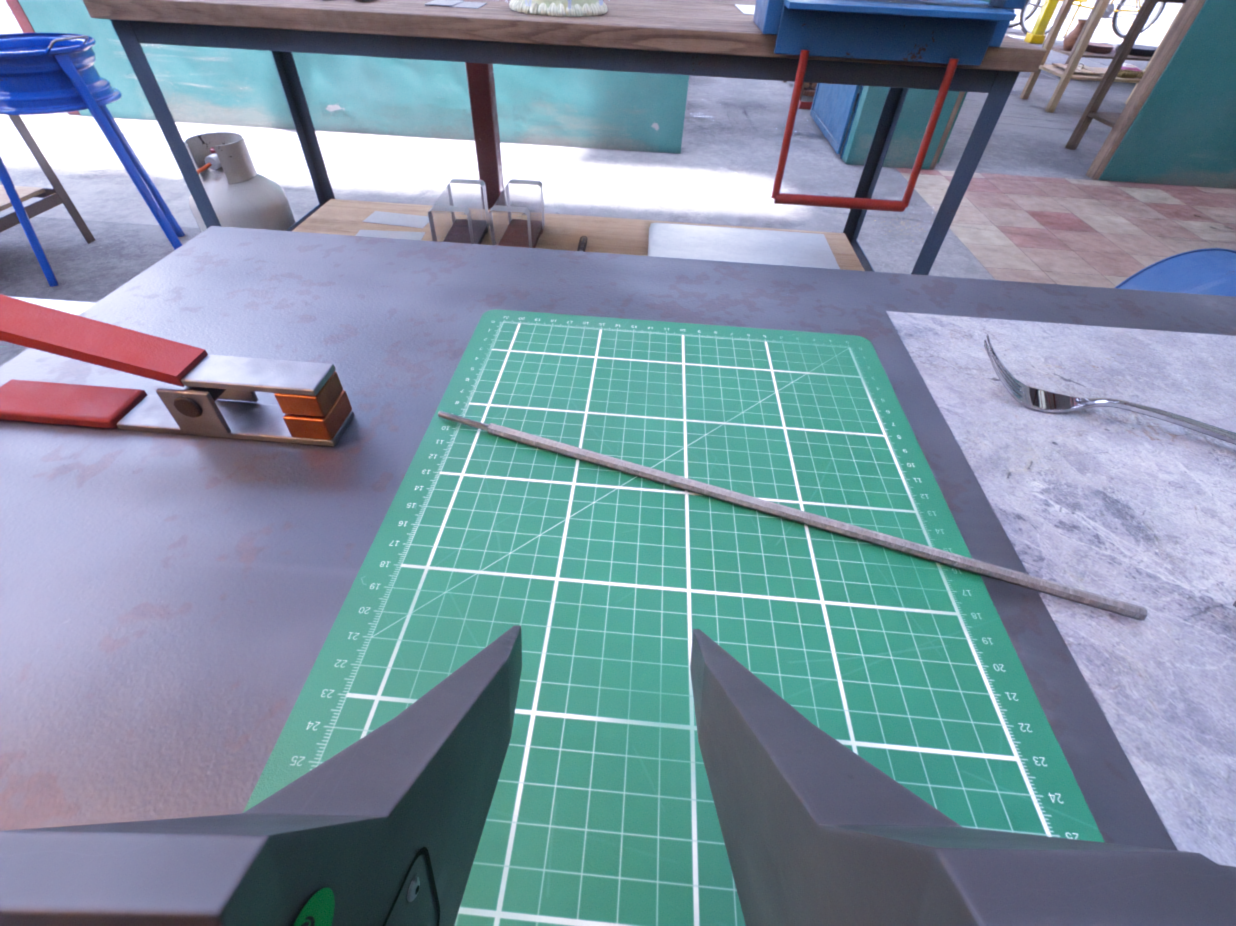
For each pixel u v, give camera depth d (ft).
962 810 0.530
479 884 0.477
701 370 1.033
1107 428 0.964
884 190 10.141
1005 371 1.024
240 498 0.785
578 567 0.712
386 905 0.212
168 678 0.602
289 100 6.181
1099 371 1.090
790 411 0.955
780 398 0.980
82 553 0.711
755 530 0.766
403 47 4.096
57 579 0.683
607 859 0.493
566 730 0.570
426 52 4.107
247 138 10.988
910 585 0.710
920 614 0.681
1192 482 0.875
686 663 0.625
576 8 4.035
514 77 10.587
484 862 0.488
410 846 0.228
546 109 10.912
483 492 0.798
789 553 0.740
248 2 3.988
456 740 0.269
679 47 3.893
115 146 5.831
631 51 4.006
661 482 0.816
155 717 0.573
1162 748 0.585
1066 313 1.258
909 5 3.550
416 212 6.654
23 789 0.523
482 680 0.312
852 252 6.281
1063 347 1.149
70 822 0.506
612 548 0.735
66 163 9.631
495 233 6.304
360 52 4.139
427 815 0.243
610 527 0.760
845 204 4.288
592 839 0.503
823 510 0.796
